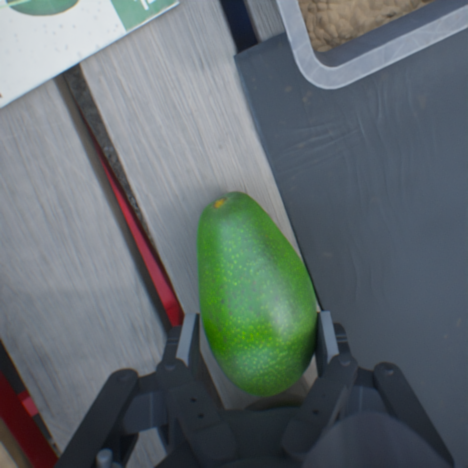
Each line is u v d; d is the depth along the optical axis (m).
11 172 0.274
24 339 0.290
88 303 0.294
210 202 0.300
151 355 0.307
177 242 0.300
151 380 0.238
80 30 0.267
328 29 0.258
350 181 0.314
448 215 0.332
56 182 0.280
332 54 0.254
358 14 0.260
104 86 0.277
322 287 0.323
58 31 0.265
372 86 0.296
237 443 0.190
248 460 0.159
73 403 0.302
